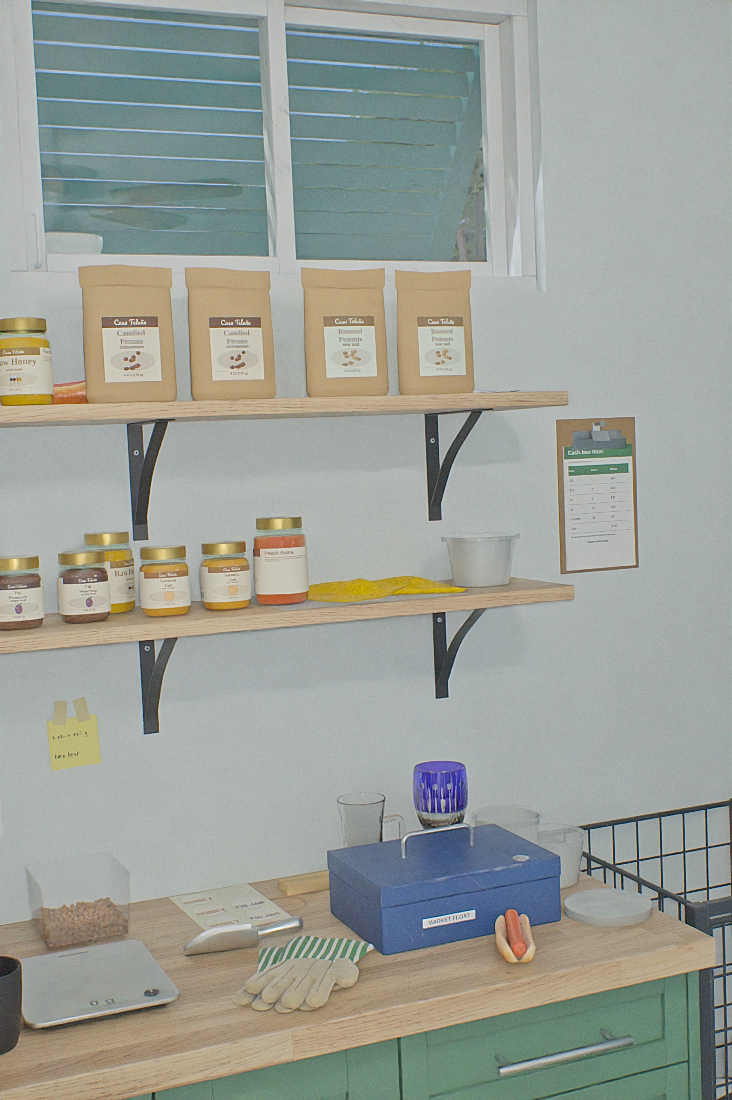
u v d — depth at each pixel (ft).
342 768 7.359
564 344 7.748
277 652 7.179
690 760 8.243
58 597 6.258
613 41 7.765
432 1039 5.719
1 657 6.629
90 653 6.796
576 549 7.824
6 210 6.523
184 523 6.946
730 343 8.190
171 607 6.305
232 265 7.146
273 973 5.711
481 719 7.672
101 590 6.224
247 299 6.478
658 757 8.151
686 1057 6.234
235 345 6.424
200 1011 5.536
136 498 6.827
